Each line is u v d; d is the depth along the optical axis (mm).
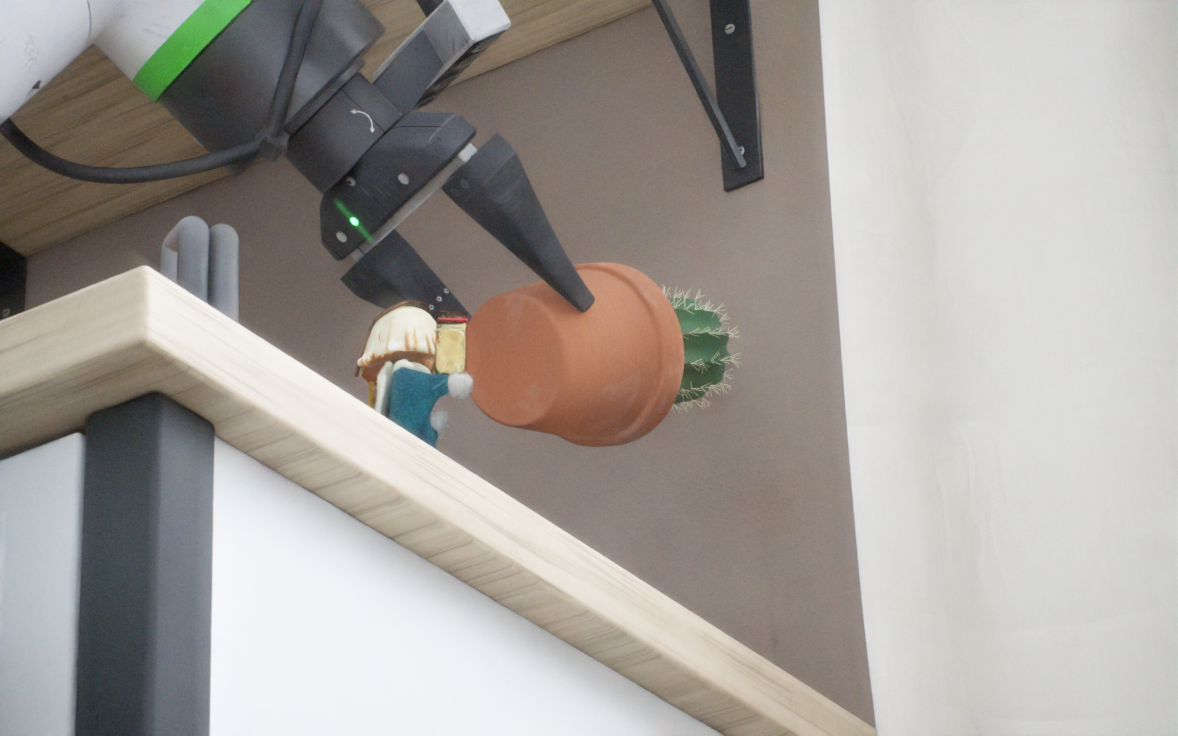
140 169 1440
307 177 1495
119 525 968
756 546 1606
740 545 1611
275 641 1007
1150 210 1463
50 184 1926
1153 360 1429
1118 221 1459
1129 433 1415
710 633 1219
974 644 1381
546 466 1701
